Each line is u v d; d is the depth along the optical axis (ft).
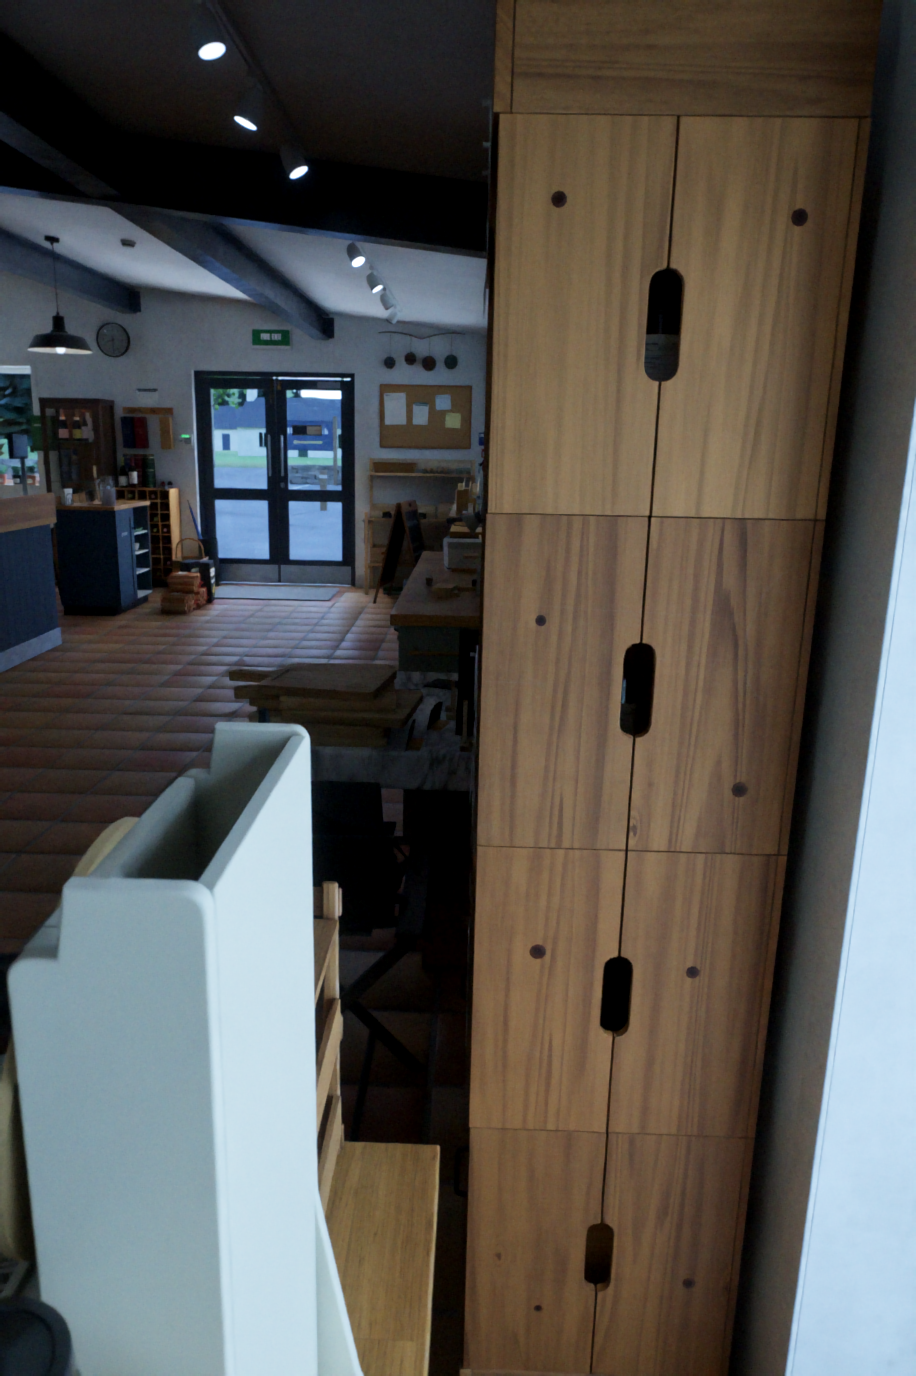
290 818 1.747
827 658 3.338
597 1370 3.975
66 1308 1.364
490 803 3.379
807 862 3.481
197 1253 1.334
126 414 31.794
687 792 3.347
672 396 3.027
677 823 3.376
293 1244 1.899
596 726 3.299
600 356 3.004
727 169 2.865
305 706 7.652
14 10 9.215
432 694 9.161
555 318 2.981
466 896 9.998
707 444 3.059
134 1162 1.300
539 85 2.823
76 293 26.848
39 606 21.928
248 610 28.086
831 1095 3.211
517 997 3.563
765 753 3.304
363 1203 3.109
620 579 3.173
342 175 13.227
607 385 3.025
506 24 2.790
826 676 3.342
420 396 31.332
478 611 10.814
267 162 13.215
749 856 3.398
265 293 21.745
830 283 2.933
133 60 10.141
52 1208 1.322
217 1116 1.284
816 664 3.443
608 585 3.179
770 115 2.828
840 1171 3.283
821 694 3.386
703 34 2.779
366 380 31.302
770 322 2.965
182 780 1.902
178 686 19.311
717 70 2.800
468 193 13.234
